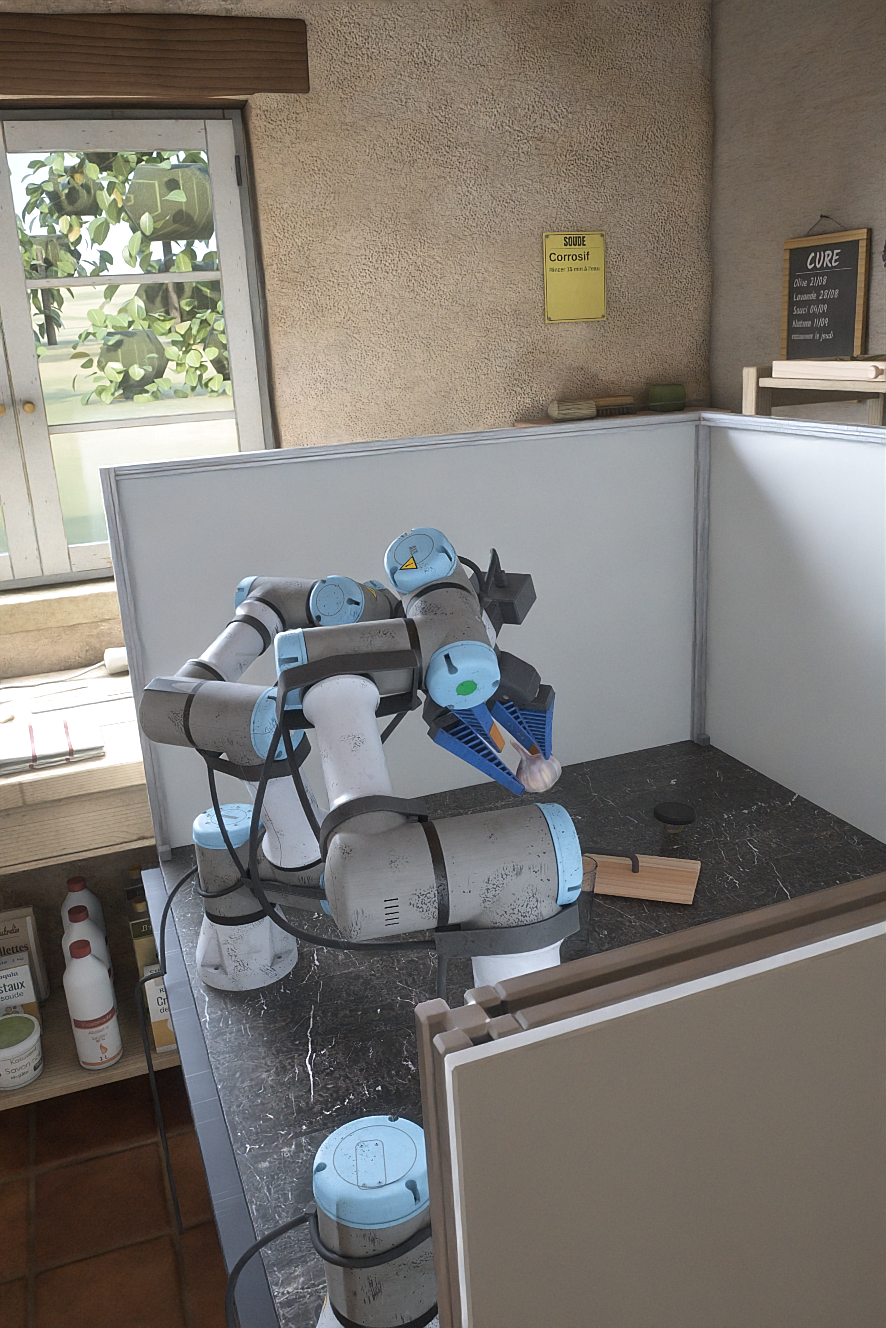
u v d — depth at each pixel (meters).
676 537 1.837
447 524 1.676
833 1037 0.259
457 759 1.798
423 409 2.394
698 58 2.394
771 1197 0.267
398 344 2.334
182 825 1.650
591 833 1.625
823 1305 0.289
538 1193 0.237
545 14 2.255
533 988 0.245
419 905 0.704
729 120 2.386
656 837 1.600
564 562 1.770
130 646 1.527
